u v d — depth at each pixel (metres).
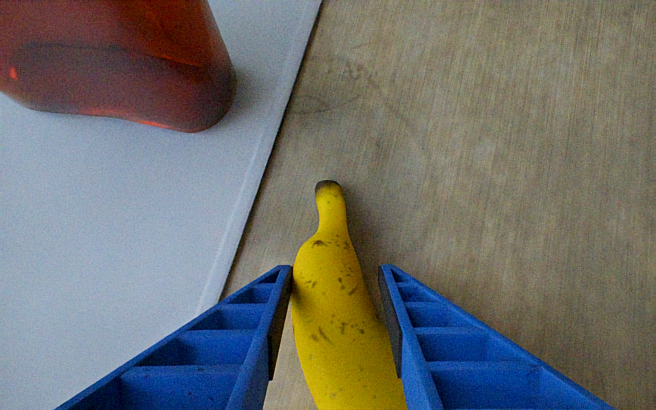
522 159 0.190
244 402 0.079
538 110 0.198
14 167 0.180
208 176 0.181
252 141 0.186
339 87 0.199
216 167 0.182
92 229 0.173
